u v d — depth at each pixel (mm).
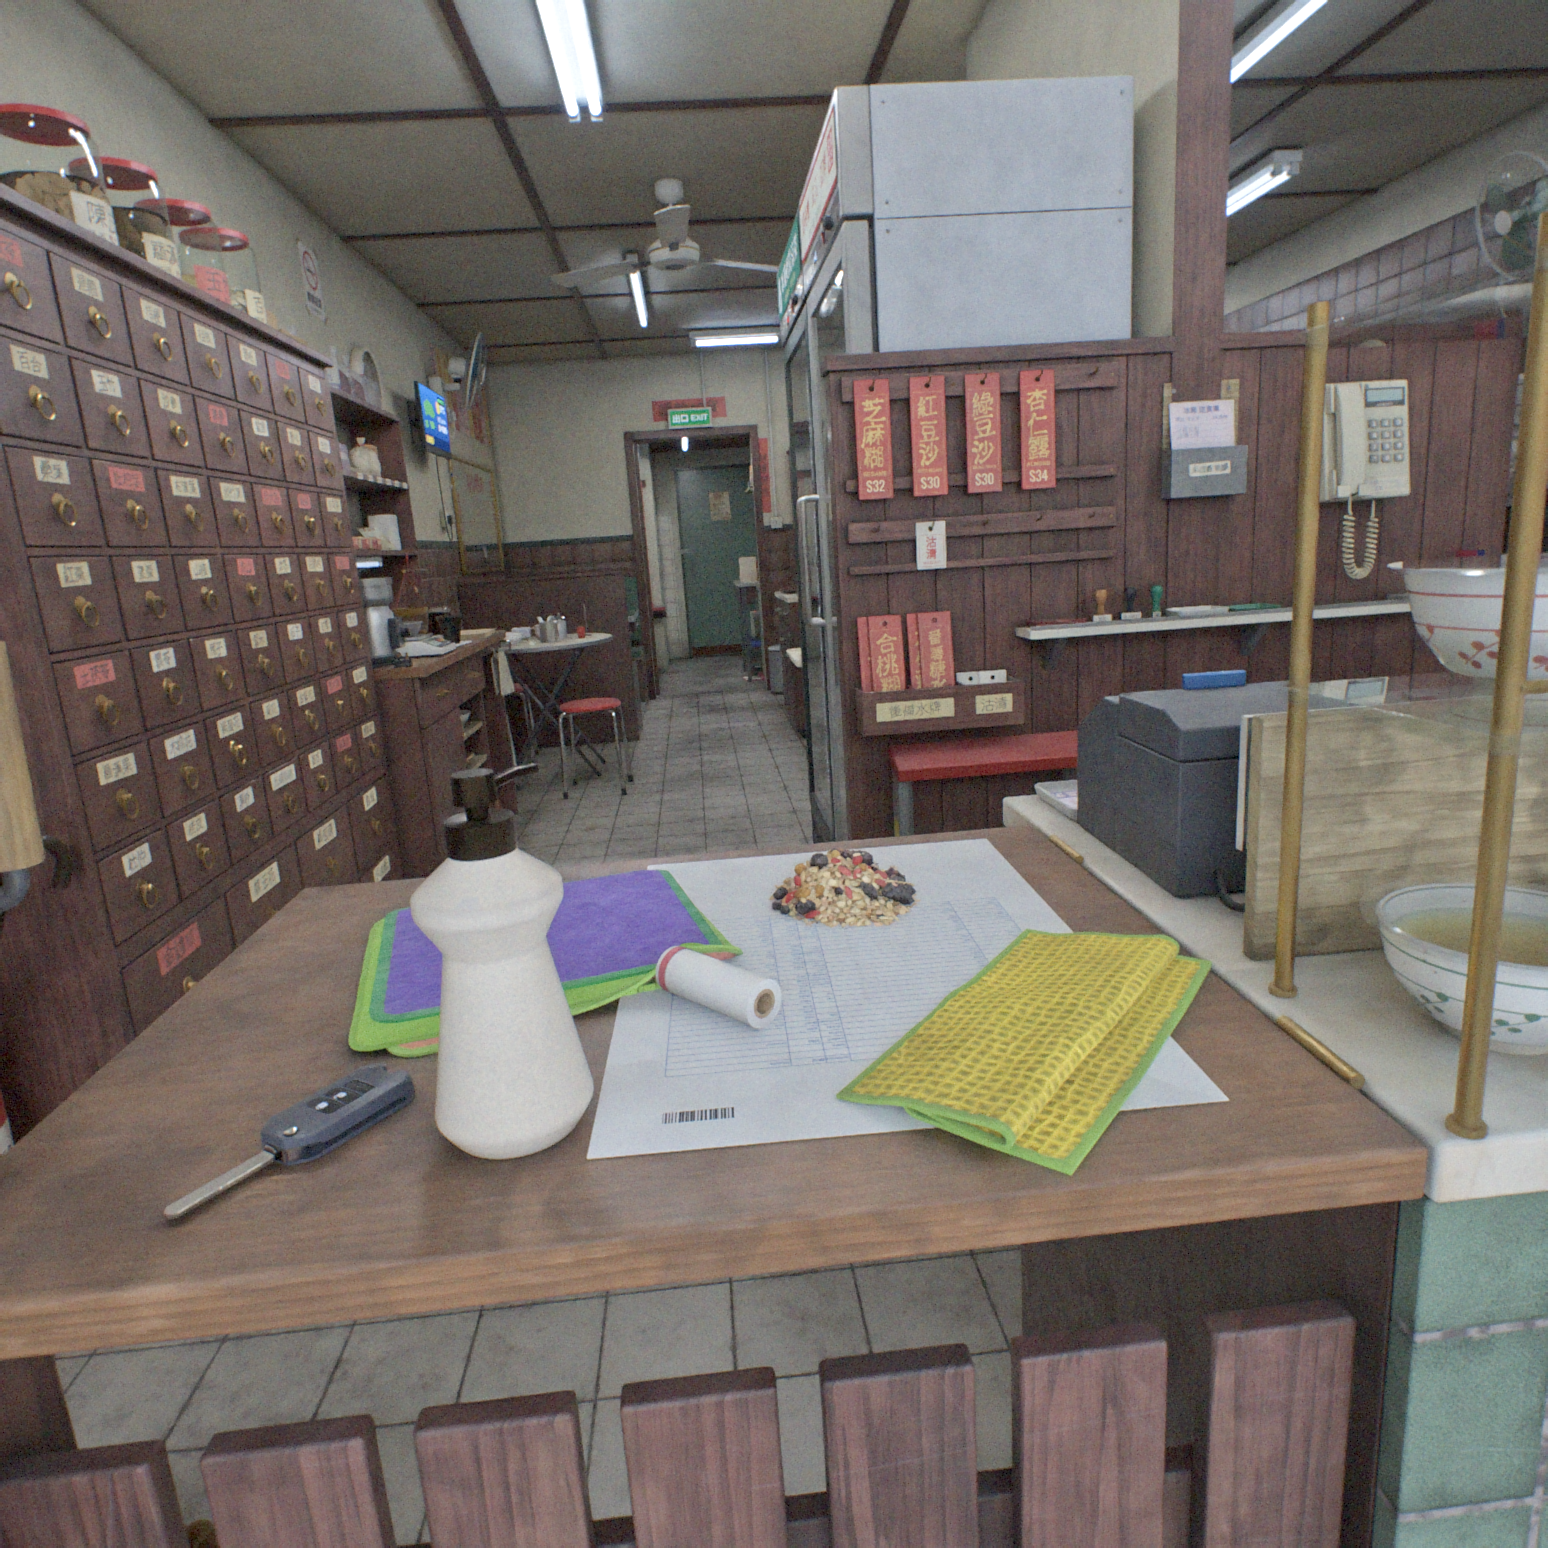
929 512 1910
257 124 3179
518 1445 445
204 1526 510
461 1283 394
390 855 3101
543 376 7383
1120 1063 490
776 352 7477
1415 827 587
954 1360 459
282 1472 438
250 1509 441
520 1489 450
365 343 4569
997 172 1871
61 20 2399
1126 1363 462
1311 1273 520
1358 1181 417
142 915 1741
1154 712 712
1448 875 596
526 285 5302
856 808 2026
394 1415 1394
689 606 10689
